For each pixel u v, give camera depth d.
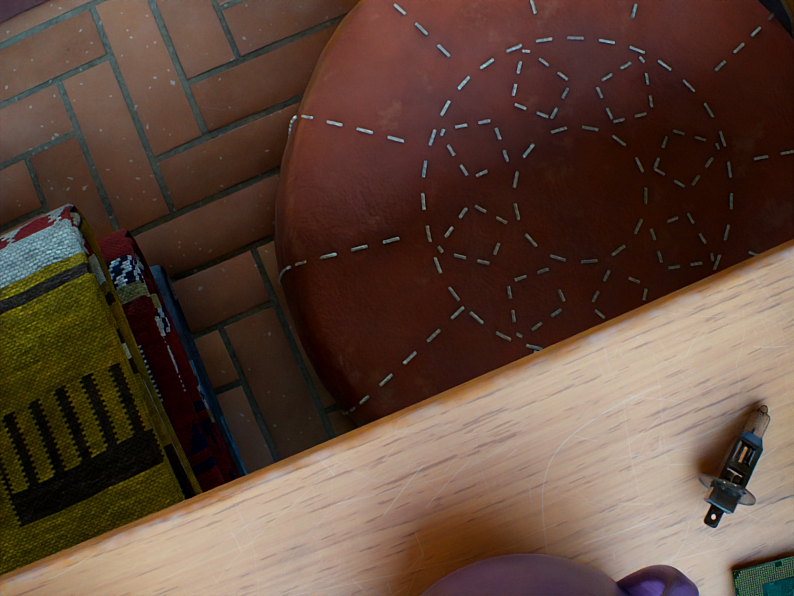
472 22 0.826
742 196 0.826
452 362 0.822
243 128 1.120
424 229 0.821
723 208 0.826
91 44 1.118
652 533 0.464
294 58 1.122
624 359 0.465
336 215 0.826
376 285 0.824
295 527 0.461
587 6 0.828
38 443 0.792
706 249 0.825
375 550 0.461
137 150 1.117
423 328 0.823
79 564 0.459
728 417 0.465
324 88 0.833
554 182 0.823
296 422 1.116
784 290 0.467
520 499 0.463
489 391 0.463
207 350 1.116
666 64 0.825
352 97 0.827
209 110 1.120
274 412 1.116
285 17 1.122
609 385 0.464
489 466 0.463
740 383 0.465
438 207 0.821
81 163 1.116
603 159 0.824
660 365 0.465
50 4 1.118
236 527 0.460
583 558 0.463
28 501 0.791
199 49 1.120
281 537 0.461
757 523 0.465
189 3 1.121
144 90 1.119
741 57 0.830
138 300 0.892
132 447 0.794
